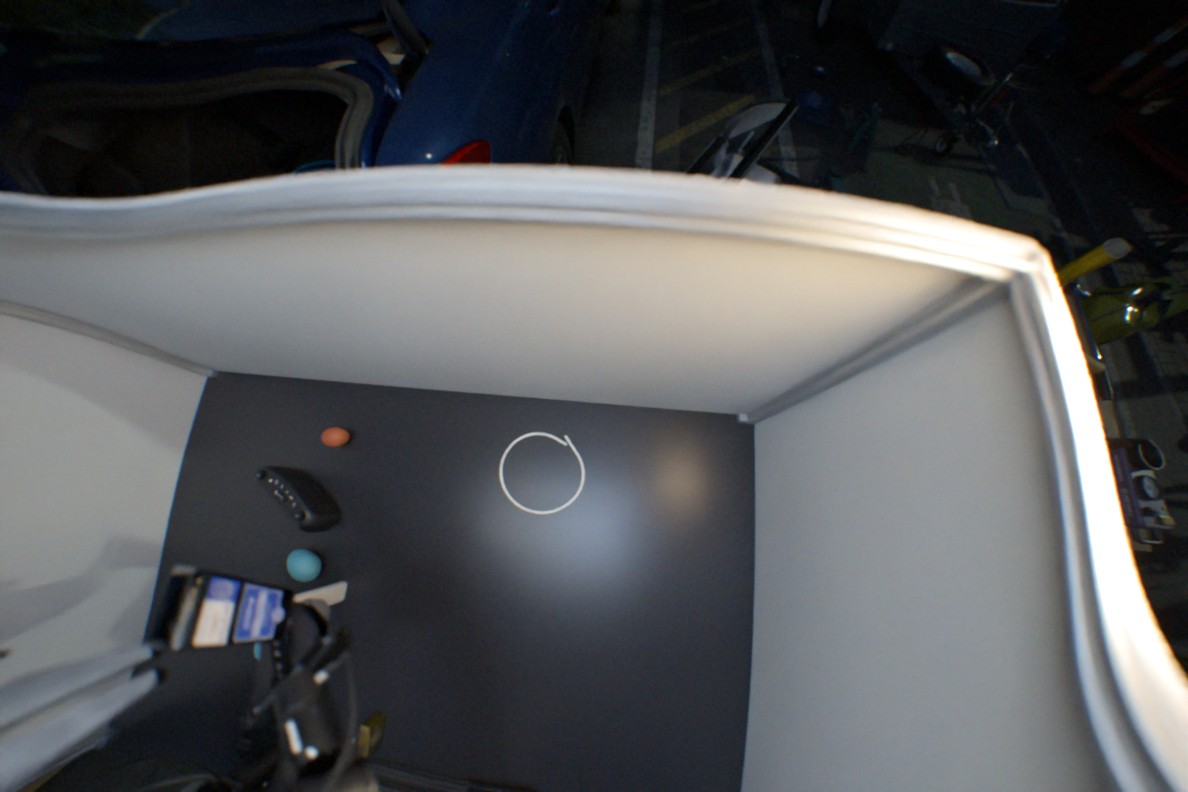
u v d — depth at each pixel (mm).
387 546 649
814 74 2252
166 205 200
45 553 450
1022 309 190
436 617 615
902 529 307
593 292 317
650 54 2298
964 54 1699
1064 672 147
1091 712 125
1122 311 1365
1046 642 159
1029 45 2665
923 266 231
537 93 935
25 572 437
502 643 604
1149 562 1308
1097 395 779
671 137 2026
